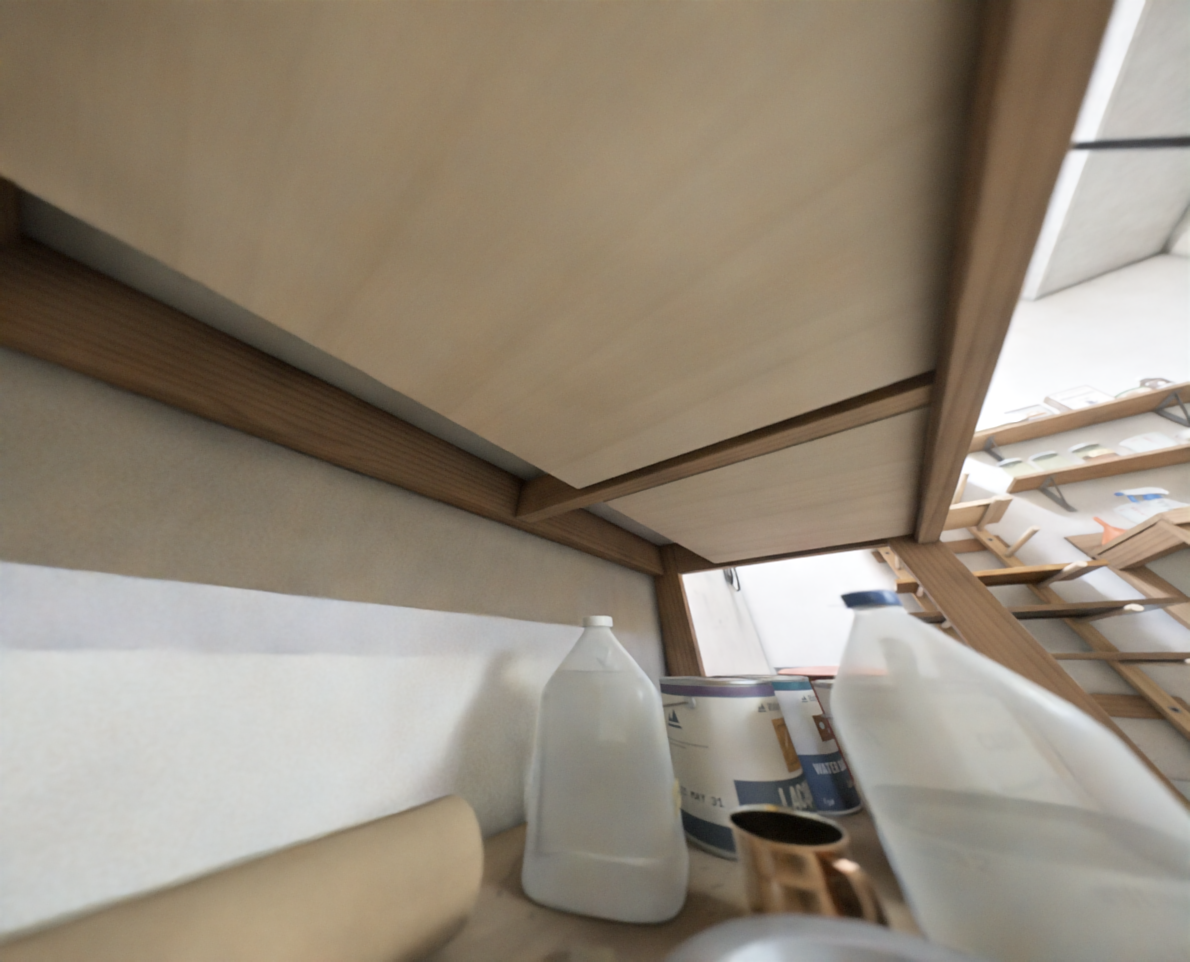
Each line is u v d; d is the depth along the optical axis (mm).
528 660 543
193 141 176
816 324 270
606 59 151
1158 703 923
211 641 297
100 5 139
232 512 350
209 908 165
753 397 344
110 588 270
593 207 201
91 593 262
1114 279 1678
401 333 278
